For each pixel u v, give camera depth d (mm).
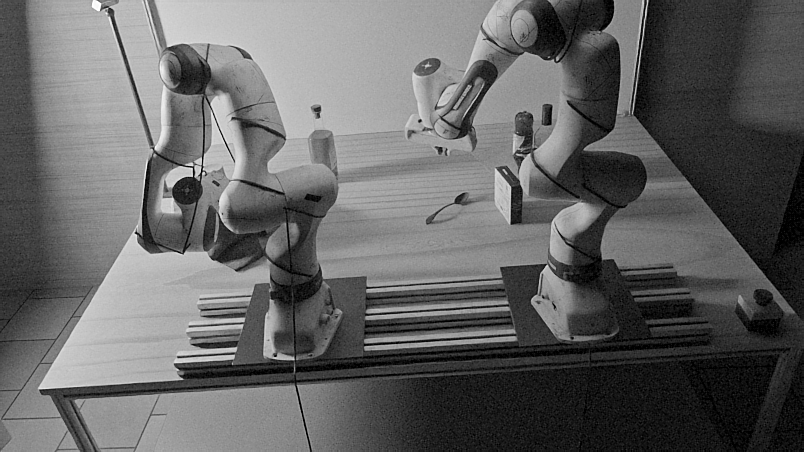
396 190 2115
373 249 1837
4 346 2851
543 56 1205
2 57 2552
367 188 2141
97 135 2730
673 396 2054
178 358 1468
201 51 1322
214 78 1319
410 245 1841
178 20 2264
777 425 2205
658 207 1913
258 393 2195
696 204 1912
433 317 1520
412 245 1840
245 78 1299
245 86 1297
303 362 1409
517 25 1179
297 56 2341
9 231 3016
